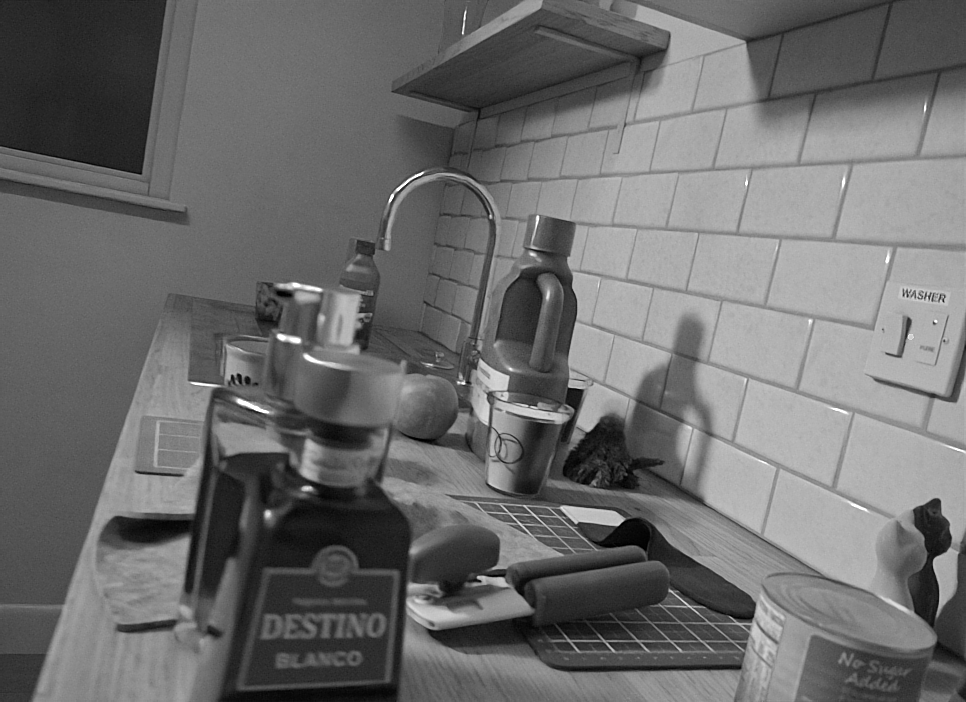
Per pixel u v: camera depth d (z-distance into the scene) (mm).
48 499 1885
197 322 1498
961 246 655
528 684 448
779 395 824
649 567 546
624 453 912
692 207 1016
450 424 953
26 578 1899
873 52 772
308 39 1900
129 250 1850
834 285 776
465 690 429
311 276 2000
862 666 338
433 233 2086
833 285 777
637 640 524
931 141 694
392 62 1975
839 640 341
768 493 821
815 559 750
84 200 1801
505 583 534
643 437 1047
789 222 846
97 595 452
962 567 615
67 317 1831
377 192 2018
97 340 1860
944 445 643
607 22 1101
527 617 511
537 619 505
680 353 999
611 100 1264
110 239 1832
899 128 729
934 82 702
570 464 928
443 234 2016
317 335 390
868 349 727
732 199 942
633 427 1072
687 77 1069
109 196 1785
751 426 857
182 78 1977
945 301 646
